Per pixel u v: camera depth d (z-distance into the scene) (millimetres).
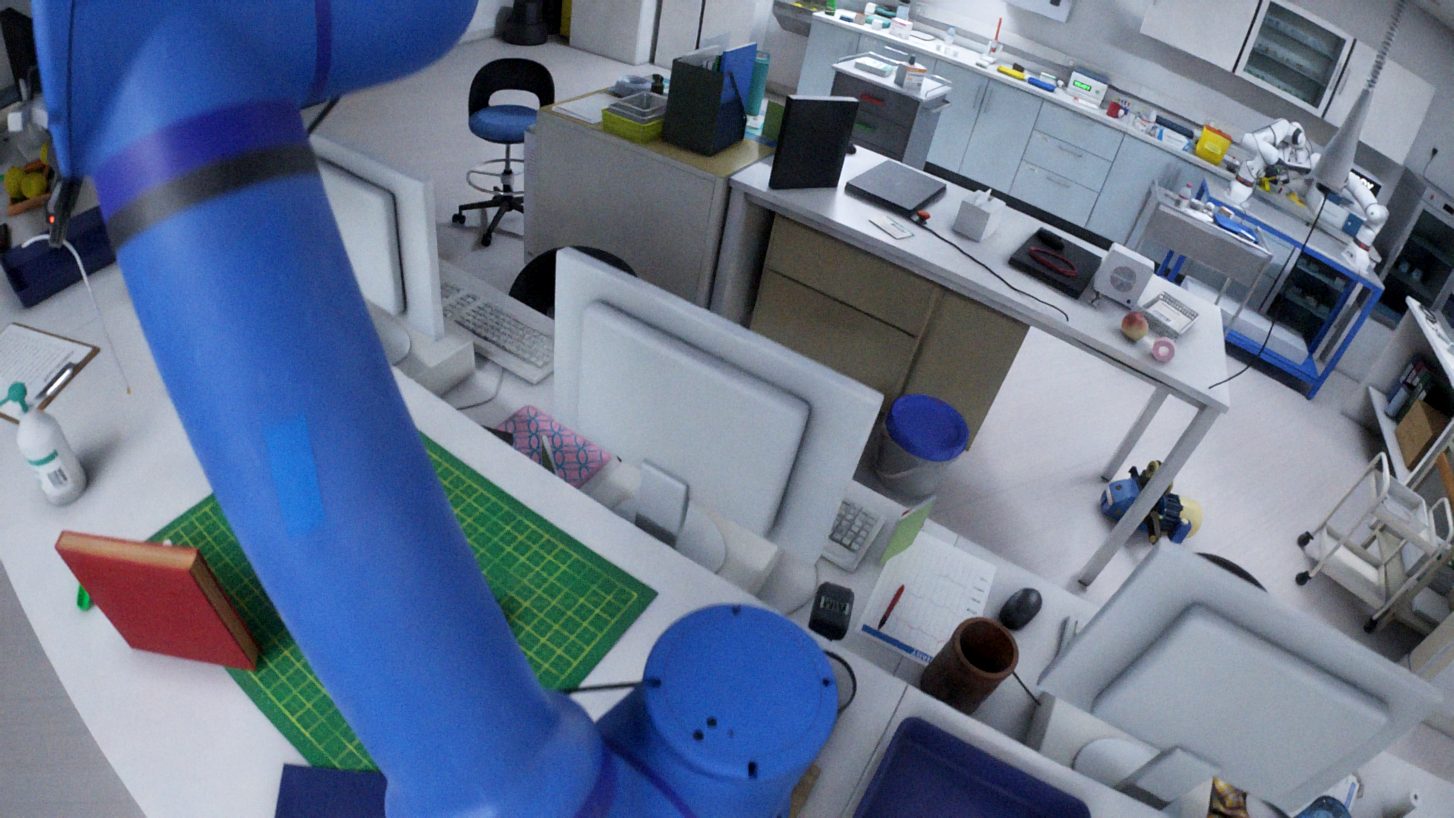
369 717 342
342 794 635
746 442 934
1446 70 3182
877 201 2380
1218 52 3907
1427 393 3009
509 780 376
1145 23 4081
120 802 1252
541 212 2836
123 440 924
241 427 291
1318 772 687
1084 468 2907
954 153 5010
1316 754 679
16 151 1590
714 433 956
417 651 342
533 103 5078
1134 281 2109
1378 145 3542
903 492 2608
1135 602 779
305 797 621
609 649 852
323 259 317
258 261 286
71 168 251
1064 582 2401
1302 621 666
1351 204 3787
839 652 904
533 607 878
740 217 2424
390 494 336
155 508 852
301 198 308
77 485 817
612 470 1297
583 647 848
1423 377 3105
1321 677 652
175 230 264
